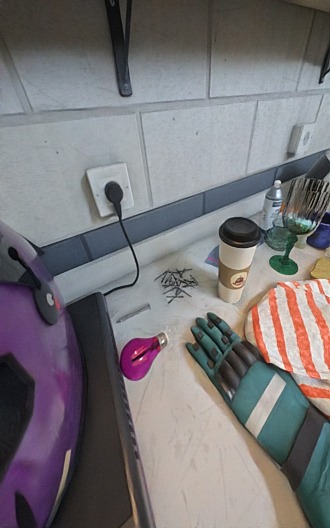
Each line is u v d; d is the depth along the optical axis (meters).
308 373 0.255
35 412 0.131
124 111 0.348
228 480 0.211
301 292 0.349
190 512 0.197
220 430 0.244
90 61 0.290
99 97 0.316
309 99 0.616
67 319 0.223
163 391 0.284
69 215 0.375
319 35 0.517
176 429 0.249
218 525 0.189
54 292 0.208
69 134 0.317
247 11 0.384
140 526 0.157
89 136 0.334
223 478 0.213
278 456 0.205
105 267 0.454
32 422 0.129
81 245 0.418
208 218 0.579
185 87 0.386
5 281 0.124
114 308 0.416
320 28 0.507
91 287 0.458
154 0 0.298
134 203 0.442
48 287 0.185
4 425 0.122
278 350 0.284
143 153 0.403
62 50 0.269
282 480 0.208
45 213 0.351
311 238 0.511
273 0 0.403
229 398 0.244
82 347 0.281
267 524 0.187
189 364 0.311
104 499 0.167
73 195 0.363
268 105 0.530
